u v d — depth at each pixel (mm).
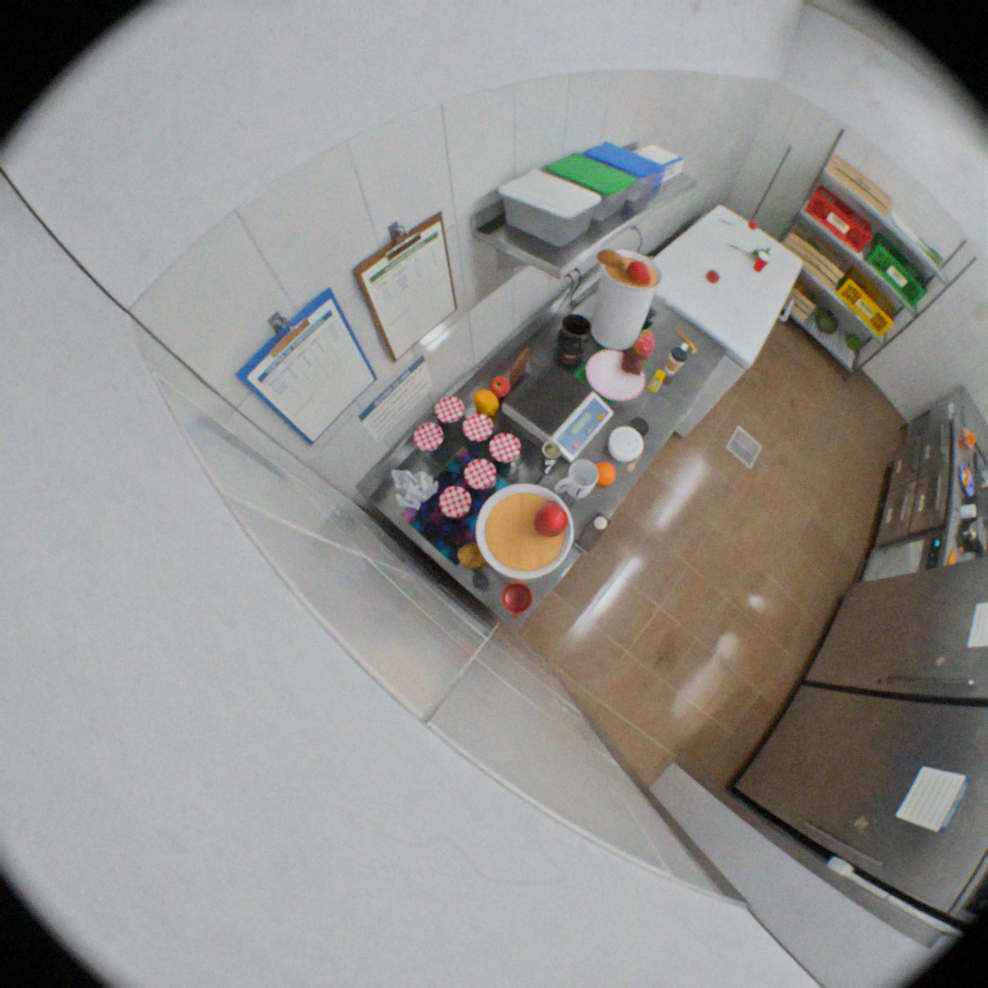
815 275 1937
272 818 62
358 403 903
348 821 81
